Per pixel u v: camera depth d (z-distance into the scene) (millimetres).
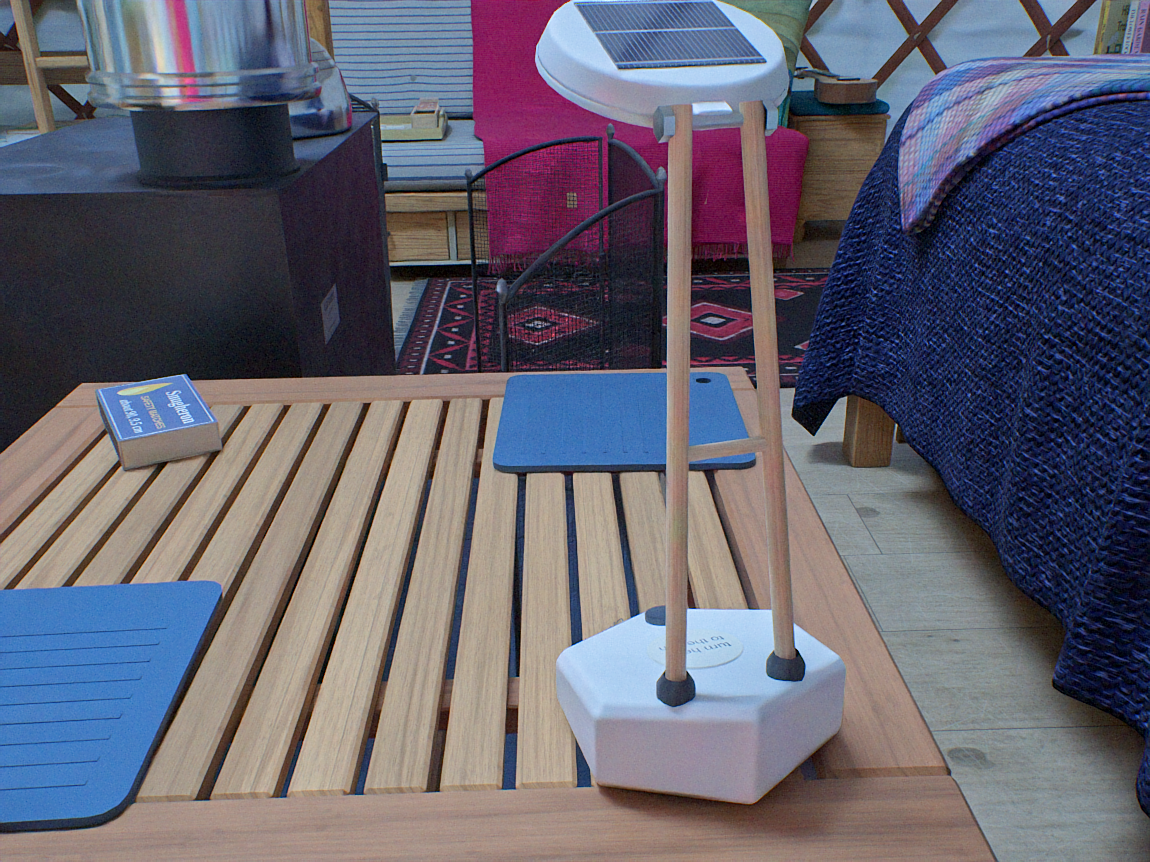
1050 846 993
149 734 459
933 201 1302
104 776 436
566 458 716
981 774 1083
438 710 489
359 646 527
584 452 723
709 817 415
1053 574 1046
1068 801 1047
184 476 713
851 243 1627
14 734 461
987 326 1179
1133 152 971
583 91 375
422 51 3191
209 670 511
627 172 1271
